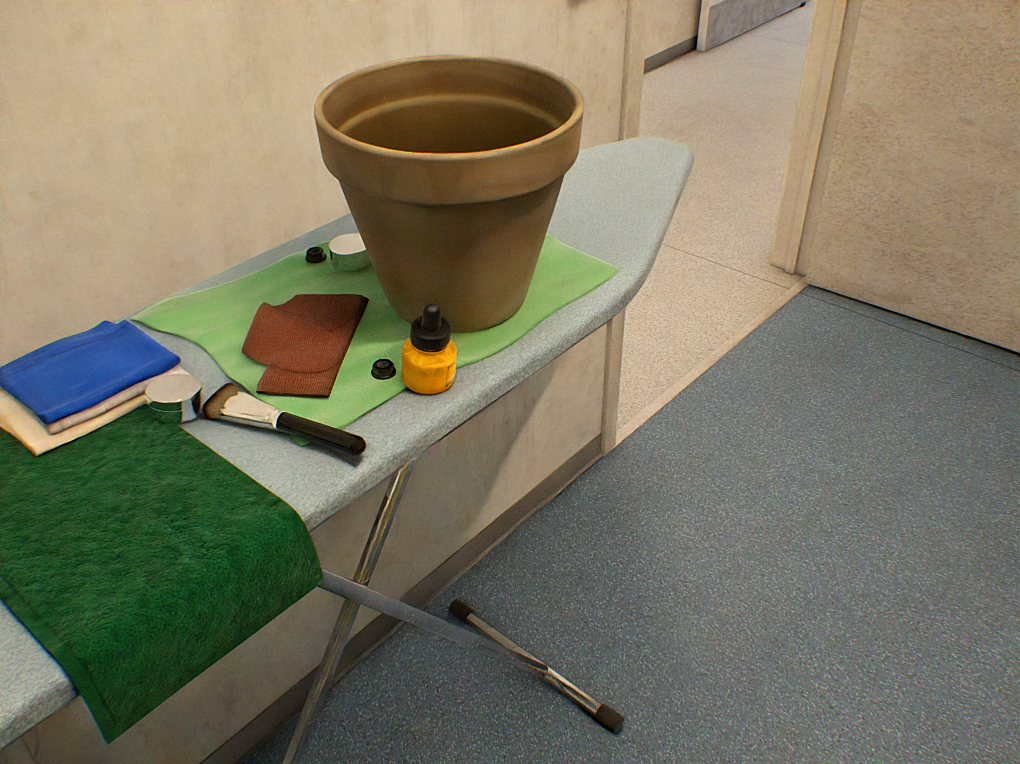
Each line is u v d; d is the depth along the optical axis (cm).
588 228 112.6
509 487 188.1
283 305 97.4
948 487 202.1
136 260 105.1
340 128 91.8
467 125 99.4
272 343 91.5
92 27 91.8
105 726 65.3
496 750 154.8
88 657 64.1
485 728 158.1
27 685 62.5
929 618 174.5
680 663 167.6
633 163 127.1
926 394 227.9
